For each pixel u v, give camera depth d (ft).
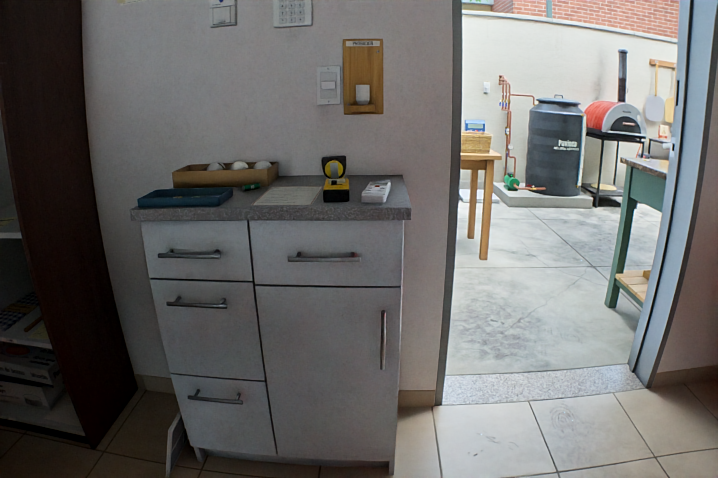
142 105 4.373
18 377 4.474
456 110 4.280
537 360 6.247
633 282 7.020
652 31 21.802
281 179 4.371
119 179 4.649
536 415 5.077
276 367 3.836
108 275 5.017
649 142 15.751
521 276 9.254
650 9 21.371
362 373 3.813
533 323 7.317
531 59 15.347
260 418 4.045
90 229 4.630
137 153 4.546
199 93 4.321
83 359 4.370
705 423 4.420
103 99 4.356
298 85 4.269
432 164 4.466
